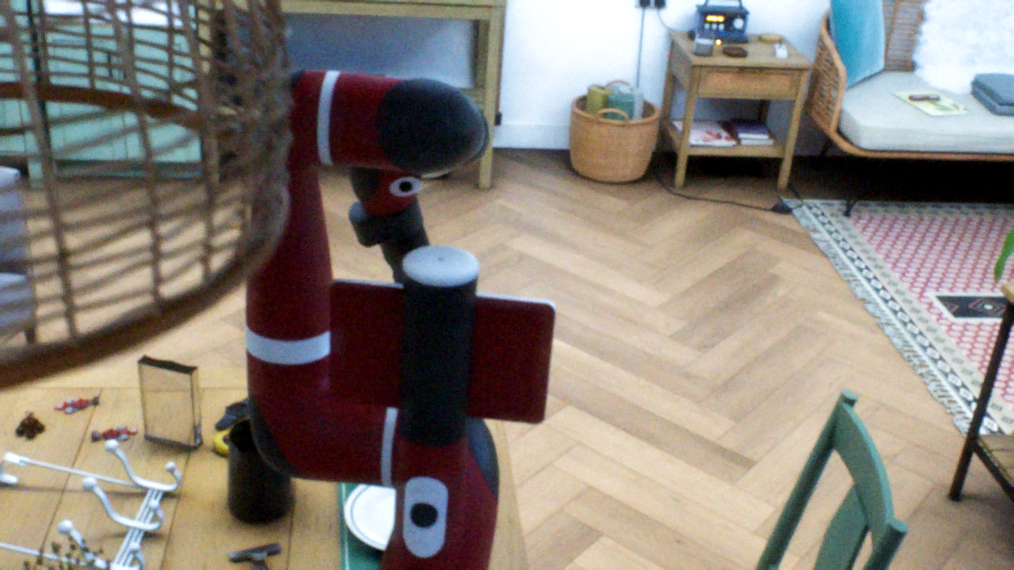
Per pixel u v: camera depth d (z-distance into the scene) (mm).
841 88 4707
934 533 3054
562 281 4190
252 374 1395
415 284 1221
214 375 2145
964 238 4742
